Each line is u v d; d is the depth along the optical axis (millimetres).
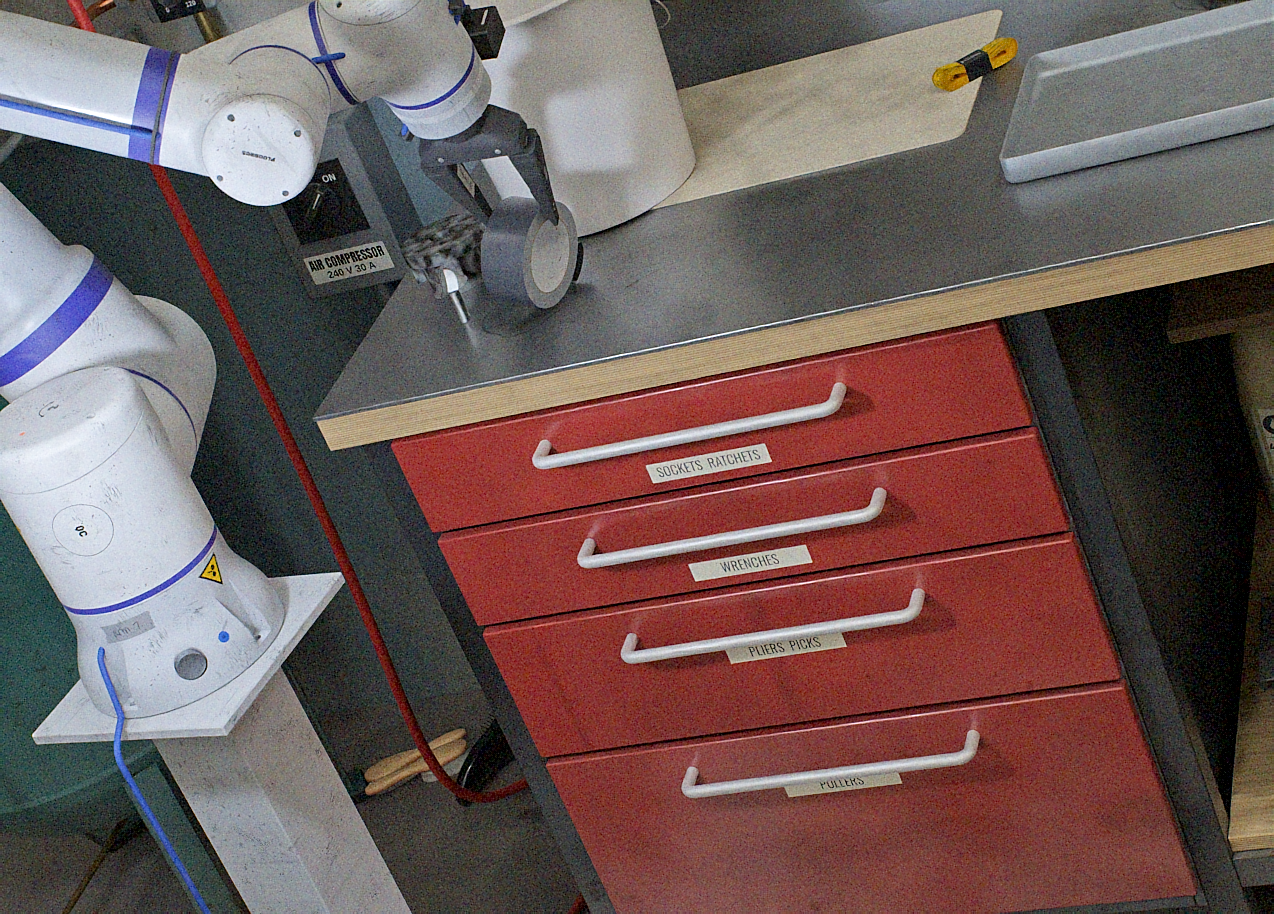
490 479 2610
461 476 2617
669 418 2510
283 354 3549
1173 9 2683
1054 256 2308
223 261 3486
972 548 2521
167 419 2373
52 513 2279
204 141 2173
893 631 2587
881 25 2959
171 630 2341
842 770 2656
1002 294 2329
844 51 2924
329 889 2516
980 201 2463
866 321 2382
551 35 2615
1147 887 2690
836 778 2660
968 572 2522
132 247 3512
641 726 2746
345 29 2270
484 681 2792
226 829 2499
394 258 3312
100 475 2270
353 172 3254
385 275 3330
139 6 3299
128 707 2371
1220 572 3082
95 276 2429
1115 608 2524
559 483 2590
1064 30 2744
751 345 2429
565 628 2696
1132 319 2883
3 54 2148
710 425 2459
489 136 2436
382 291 3401
